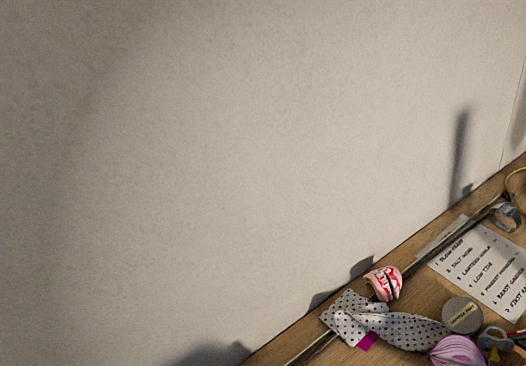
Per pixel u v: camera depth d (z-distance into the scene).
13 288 0.211
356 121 0.338
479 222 0.589
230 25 0.215
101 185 0.213
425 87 0.384
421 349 0.431
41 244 0.208
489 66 0.453
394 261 0.536
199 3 0.197
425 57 0.356
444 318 0.446
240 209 0.298
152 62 0.197
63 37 0.167
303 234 0.376
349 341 0.436
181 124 0.226
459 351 0.391
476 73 0.441
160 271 0.276
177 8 0.192
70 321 0.247
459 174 0.574
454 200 0.621
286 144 0.294
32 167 0.186
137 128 0.210
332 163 0.347
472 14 0.371
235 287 0.347
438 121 0.440
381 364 0.428
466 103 0.464
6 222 0.191
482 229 0.585
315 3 0.244
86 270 0.235
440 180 0.537
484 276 0.520
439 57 0.372
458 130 0.490
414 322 0.448
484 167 0.634
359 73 0.307
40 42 0.163
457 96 0.439
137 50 0.189
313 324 0.462
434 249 0.553
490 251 0.553
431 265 0.531
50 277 0.222
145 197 0.236
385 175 0.424
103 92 0.189
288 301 0.428
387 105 0.356
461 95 0.445
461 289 0.504
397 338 0.439
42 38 0.162
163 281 0.284
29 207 0.194
